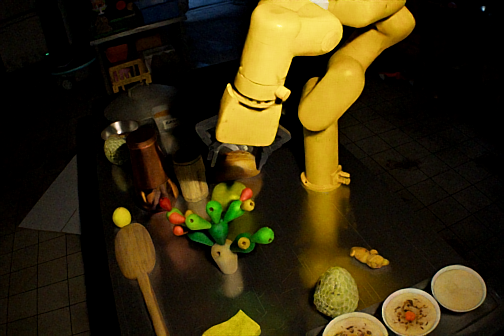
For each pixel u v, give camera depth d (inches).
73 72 170.68
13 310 76.23
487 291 31.31
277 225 43.19
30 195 111.25
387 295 34.06
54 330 71.80
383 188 45.82
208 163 54.09
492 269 71.10
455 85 119.01
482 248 75.92
